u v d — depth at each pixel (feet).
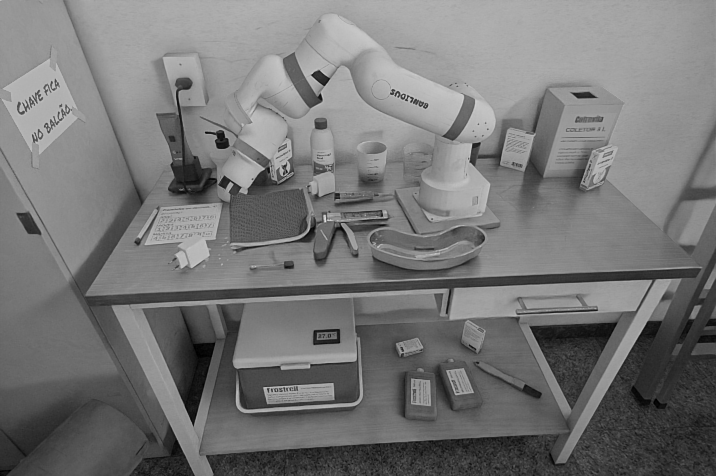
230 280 2.771
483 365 4.751
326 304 4.325
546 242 3.057
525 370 4.746
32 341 3.409
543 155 3.776
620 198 3.508
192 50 3.478
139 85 3.618
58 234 2.978
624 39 3.631
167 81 3.610
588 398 3.871
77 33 3.367
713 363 5.602
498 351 4.950
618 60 3.730
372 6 3.361
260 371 3.893
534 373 4.715
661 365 4.789
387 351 4.959
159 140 3.914
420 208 3.327
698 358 4.733
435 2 3.372
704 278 4.206
